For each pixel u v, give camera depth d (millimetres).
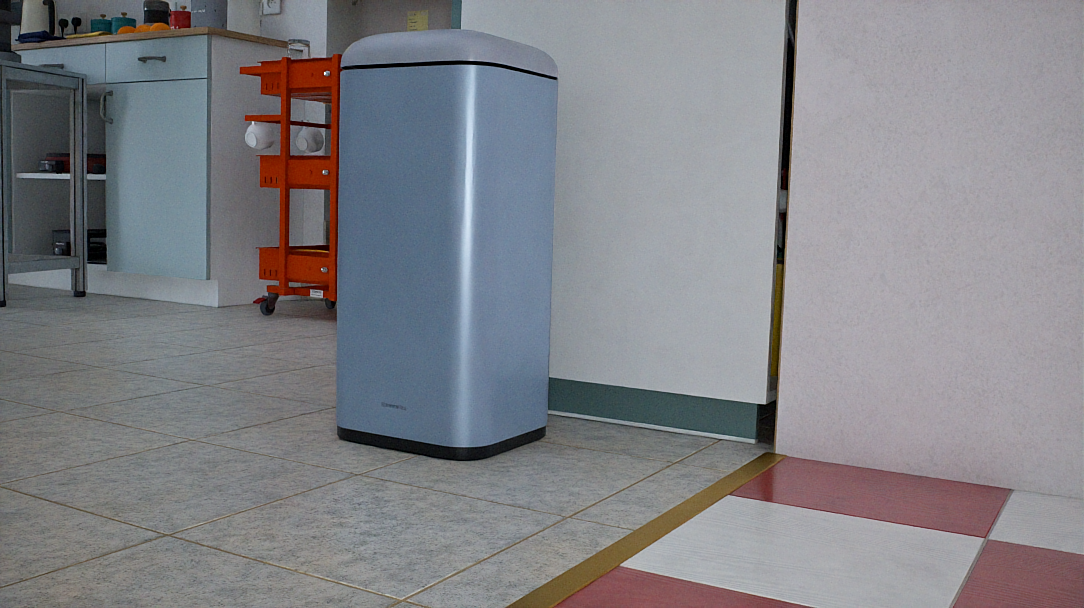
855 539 1258
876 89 1557
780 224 2291
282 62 3145
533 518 1306
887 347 1577
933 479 1547
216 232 3445
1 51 3410
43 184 4056
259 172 3589
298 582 1065
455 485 1443
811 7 1596
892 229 1561
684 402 1801
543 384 1716
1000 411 1503
